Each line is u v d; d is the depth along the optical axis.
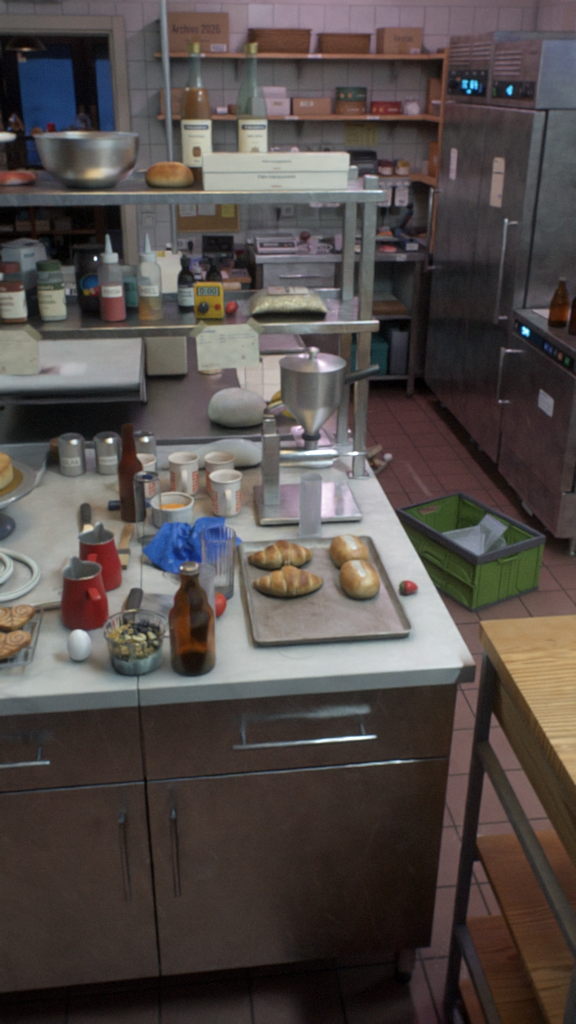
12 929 1.819
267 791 1.749
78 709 1.586
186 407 2.914
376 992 2.069
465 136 4.711
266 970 2.117
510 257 4.172
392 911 1.930
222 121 5.587
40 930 1.830
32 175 2.177
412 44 5.316
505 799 1.577
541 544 3.591
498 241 4.314
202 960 1.923
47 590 1.879
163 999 2.050
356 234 5.956
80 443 2.383
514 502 4.445
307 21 5.415
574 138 3.898
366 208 2.124
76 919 1.829
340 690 1.638
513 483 4.305
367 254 2.170
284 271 5.413
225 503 2.168
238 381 3.164
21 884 1.772
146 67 5.413
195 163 2.183
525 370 4.059
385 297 5.935
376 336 5.876
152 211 5.750
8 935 1.825
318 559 2.002
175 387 3.099
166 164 2.118
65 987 2.075
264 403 2.777
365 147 5.753
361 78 5.581
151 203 2.059
